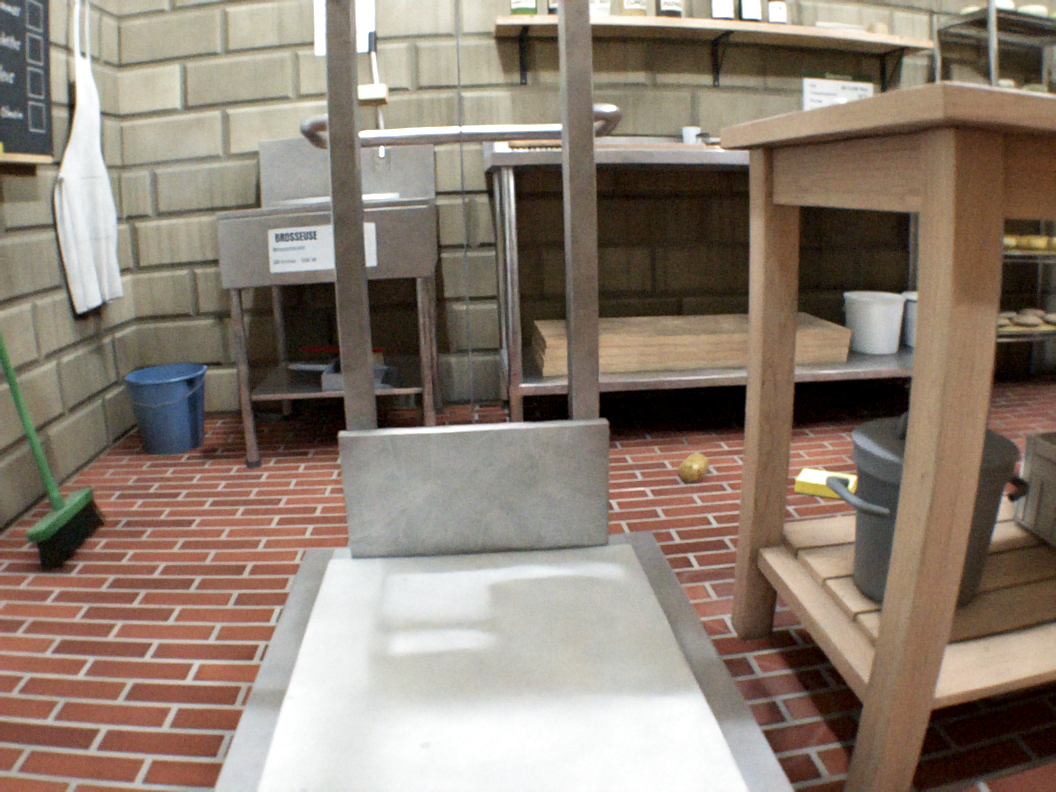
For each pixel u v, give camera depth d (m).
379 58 2.578
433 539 1.193
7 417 1.820
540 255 2.788
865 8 2.637
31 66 1.872
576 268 1.138
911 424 0.744
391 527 1.183
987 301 0.666
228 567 1.626
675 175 2.752
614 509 1.907
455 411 2.826
